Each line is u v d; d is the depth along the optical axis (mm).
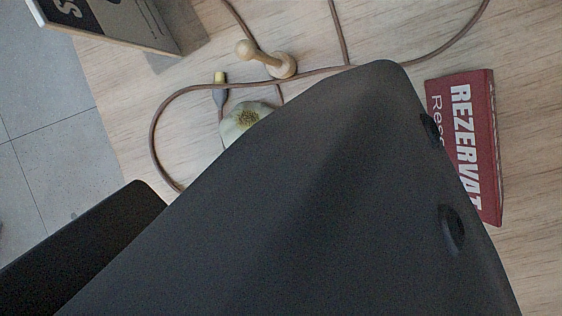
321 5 302
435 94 282
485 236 78
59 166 1234
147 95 341
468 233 55
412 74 297
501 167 294
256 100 323
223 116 330
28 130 1236
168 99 331
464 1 282
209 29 321
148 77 338
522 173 292
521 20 277
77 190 1234
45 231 1281
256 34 315
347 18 300
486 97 228
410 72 297
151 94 340
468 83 242
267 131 54
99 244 86
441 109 278
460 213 56
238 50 208
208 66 326
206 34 323
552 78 279
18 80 1216
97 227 87
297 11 306
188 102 334
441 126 282
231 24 317
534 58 279
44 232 1283
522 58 281
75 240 82
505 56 283
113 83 345
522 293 305
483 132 236
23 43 1193
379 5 294
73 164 1223
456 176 75
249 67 320
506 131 290
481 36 284
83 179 1224
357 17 298
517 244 300
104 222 90
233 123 294
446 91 268
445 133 278
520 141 289
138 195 106
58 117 1208
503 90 286
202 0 319
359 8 297
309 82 312
